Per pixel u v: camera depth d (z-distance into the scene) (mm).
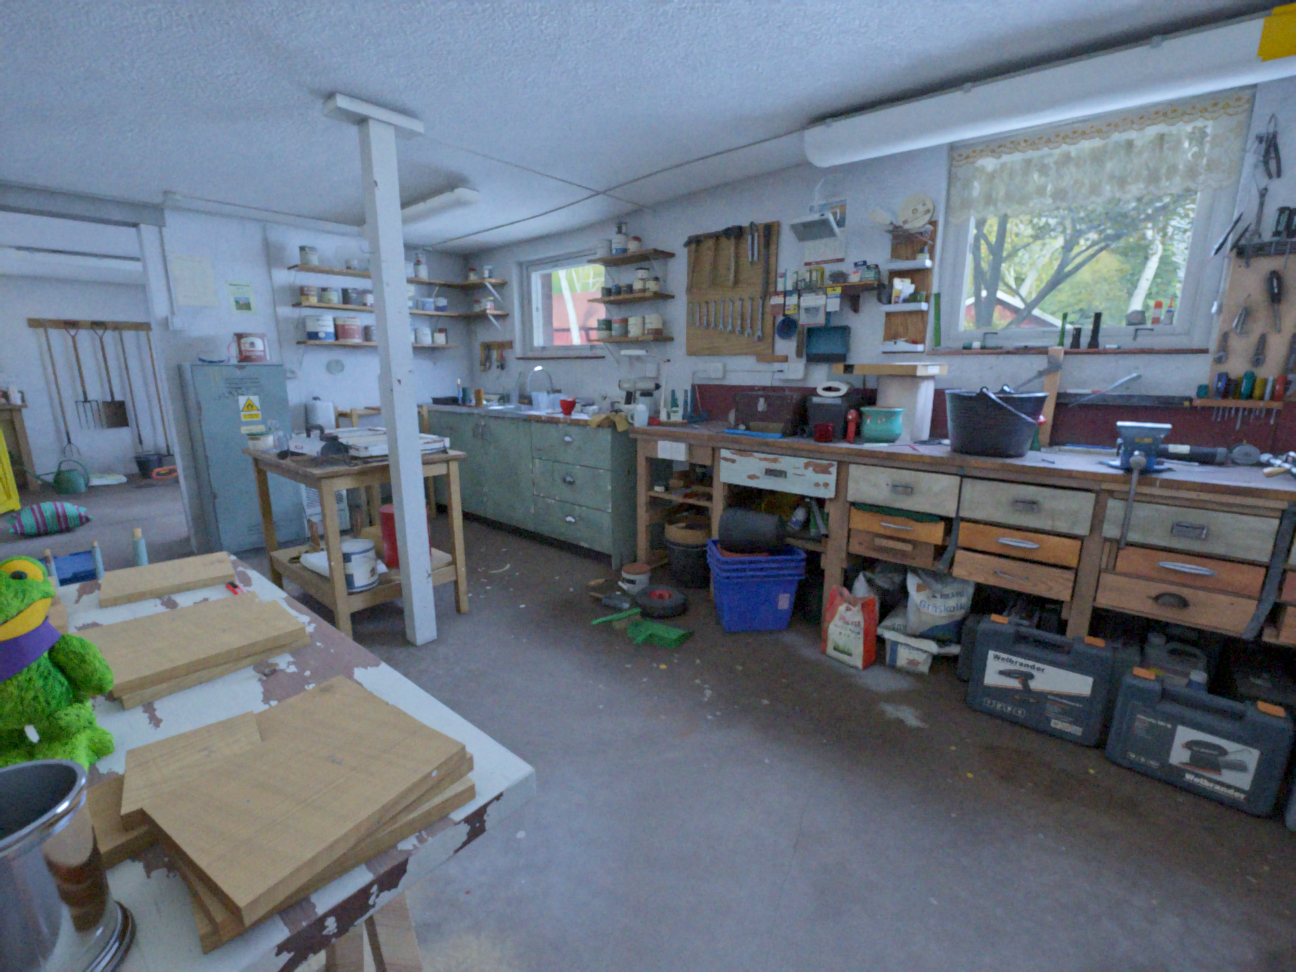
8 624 571
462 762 592
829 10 1530
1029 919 1214
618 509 3284
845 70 1869
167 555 3588
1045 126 2177
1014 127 1894
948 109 1919
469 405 4194
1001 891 1282
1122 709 1653
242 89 1855
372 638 2498
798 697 2053
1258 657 1814
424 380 4615
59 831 384
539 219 3575
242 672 840
